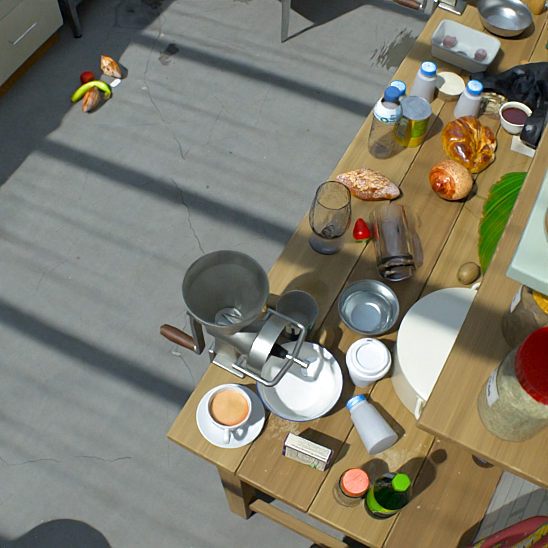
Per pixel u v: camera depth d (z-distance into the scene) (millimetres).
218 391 1251
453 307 1266
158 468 2112
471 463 1253
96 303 2386
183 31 3044
